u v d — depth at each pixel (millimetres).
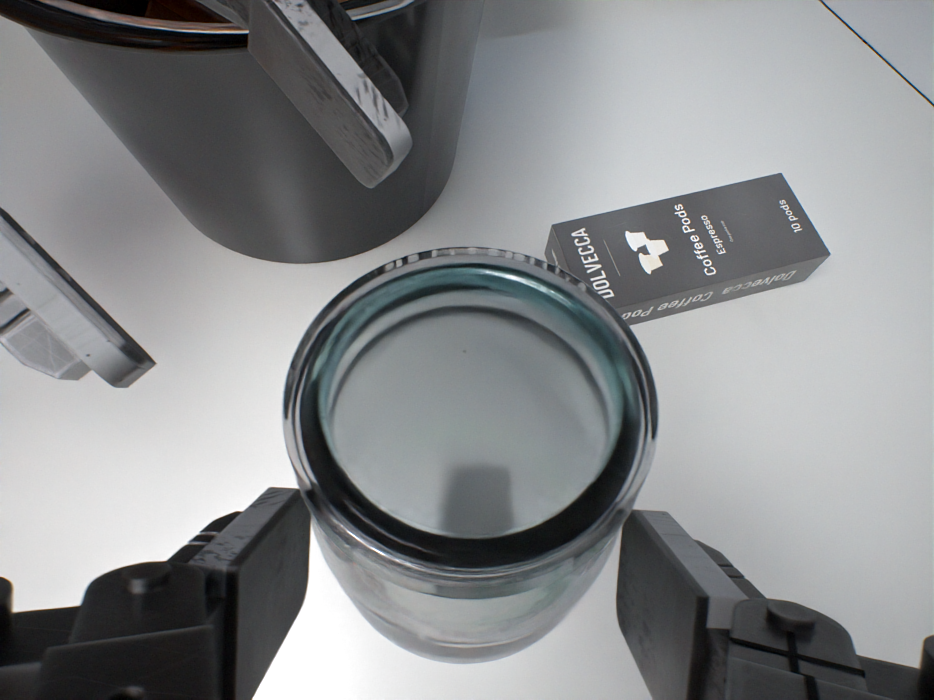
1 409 434
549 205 519
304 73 120
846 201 531
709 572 87
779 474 435
